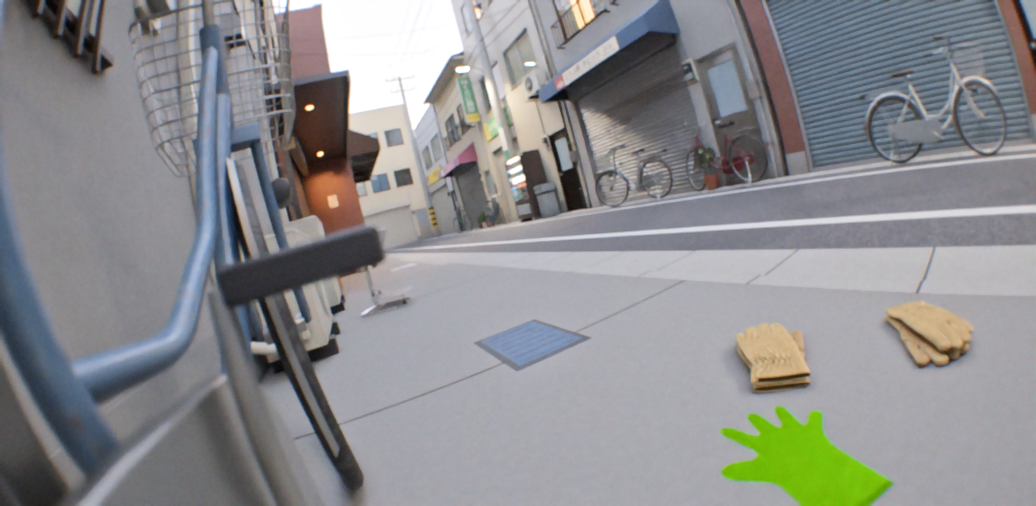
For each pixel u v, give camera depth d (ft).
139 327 2.301
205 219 1.181
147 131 3.039
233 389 0.586
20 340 0.220
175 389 2.563
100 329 1.741
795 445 1.533
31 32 0.881
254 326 2.114
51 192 1.364
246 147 1.802
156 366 0.585
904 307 2.041
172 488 0.302
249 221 1.493
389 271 19.825
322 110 16.830
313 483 0.896
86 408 0.314
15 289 0.219
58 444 0.934
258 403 0.595
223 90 1.626
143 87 1.723
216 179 1.434
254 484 0.541
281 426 0.839
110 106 2.226
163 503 0.270
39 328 0.257
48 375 0.257
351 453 1.667
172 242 3.365
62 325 1.315
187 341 0.766
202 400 0.481
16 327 0.216
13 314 0.212
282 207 2.298
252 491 0.519
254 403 0.588
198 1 5.029
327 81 13.994
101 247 1.963
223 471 0.452
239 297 0.549
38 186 1.214
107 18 1.978
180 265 3.459
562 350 3.824
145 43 2.939
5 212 0.205
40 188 1.236
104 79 2.082
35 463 0.173
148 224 2.857
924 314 1.779
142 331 2.333
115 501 0.192
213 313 0.600
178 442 0.363
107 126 2.180
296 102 14.840
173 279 3.200
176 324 0.757
